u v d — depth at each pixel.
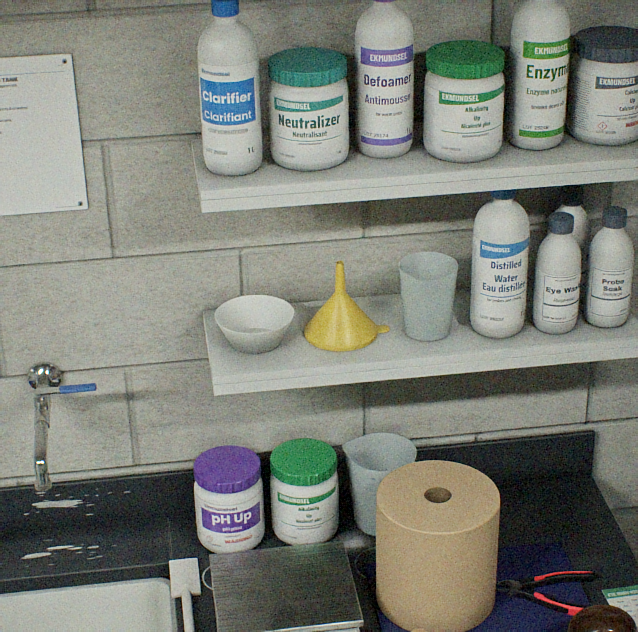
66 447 2.402
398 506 2.159
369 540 2.417
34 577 2.350
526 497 2.515
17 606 2.363
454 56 2.015
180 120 2.151
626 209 2.333
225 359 2.172
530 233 2.329
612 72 2.045
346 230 2.279
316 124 2.001
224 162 2.016
